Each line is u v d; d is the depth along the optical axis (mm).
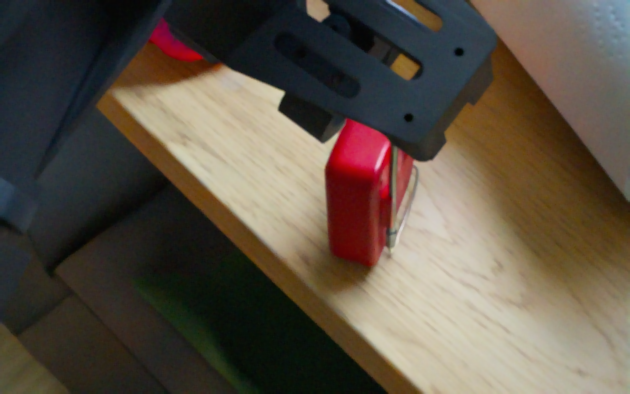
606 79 510
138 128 627
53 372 1480
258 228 578
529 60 565
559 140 605
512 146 604
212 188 593
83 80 222
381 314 548
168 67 642
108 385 1469
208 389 1350
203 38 320
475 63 300
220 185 594
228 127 616
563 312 546
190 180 608
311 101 308
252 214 583
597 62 513
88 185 1479
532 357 532
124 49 222
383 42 342
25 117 204
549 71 547
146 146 637
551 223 575
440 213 581
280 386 1350
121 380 1473
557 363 530
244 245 603
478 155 601
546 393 521
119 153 1483
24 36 193
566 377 526
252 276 1475
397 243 571
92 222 1547
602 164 545
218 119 619
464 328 543
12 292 205
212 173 599
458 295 553
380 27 309
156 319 1404
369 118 303
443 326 544
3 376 702
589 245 567
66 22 206
